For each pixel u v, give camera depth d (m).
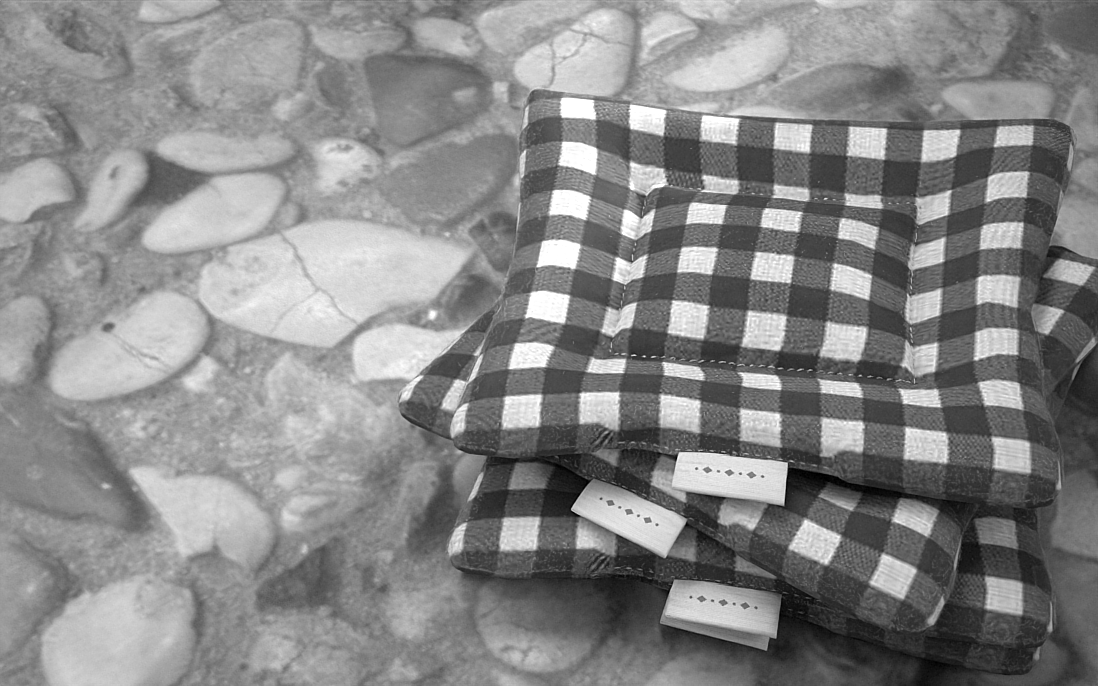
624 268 0.689
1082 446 0.700
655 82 0.800
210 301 0.741
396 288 0.743
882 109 0.790
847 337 0.663
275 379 0.720
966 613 0.634
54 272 0.749
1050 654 0.654
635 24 0.819
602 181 0.707
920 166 0.707
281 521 0.687
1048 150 0.706
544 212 0.696
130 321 0.736
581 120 0.718
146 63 0.810
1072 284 0.688
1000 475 0.630
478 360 0.664
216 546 0.681
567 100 0.725
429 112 0.793
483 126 0.788
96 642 0.661
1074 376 0.709
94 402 0.716
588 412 0.646
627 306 0.677
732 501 0.641
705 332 0.667
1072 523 0.682
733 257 0.678
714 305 0.670
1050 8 0.821
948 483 0.631
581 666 0.654
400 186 0.771
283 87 0.801
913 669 0.652
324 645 0.659
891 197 0.704
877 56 0.807
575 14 0.822
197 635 0.662
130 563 0.678
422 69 0.806
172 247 0.756
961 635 0.635
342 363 0.724
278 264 0.750
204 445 0.705
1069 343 0.677
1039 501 0.630
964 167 0.703
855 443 0.636
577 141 0.713
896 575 0.625
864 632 0.650
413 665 0.655
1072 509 0.685
